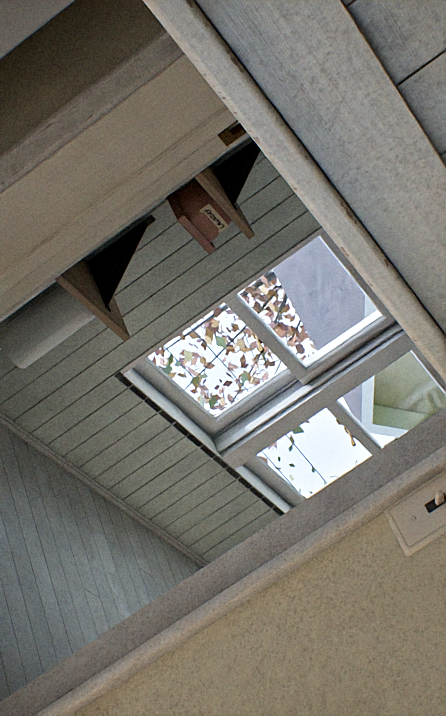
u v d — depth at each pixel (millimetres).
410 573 1343
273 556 1426
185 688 1416
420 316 950
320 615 1374
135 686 1451
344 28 761
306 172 816
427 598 1319
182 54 1997
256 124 776
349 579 1377
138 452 4016
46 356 3599
